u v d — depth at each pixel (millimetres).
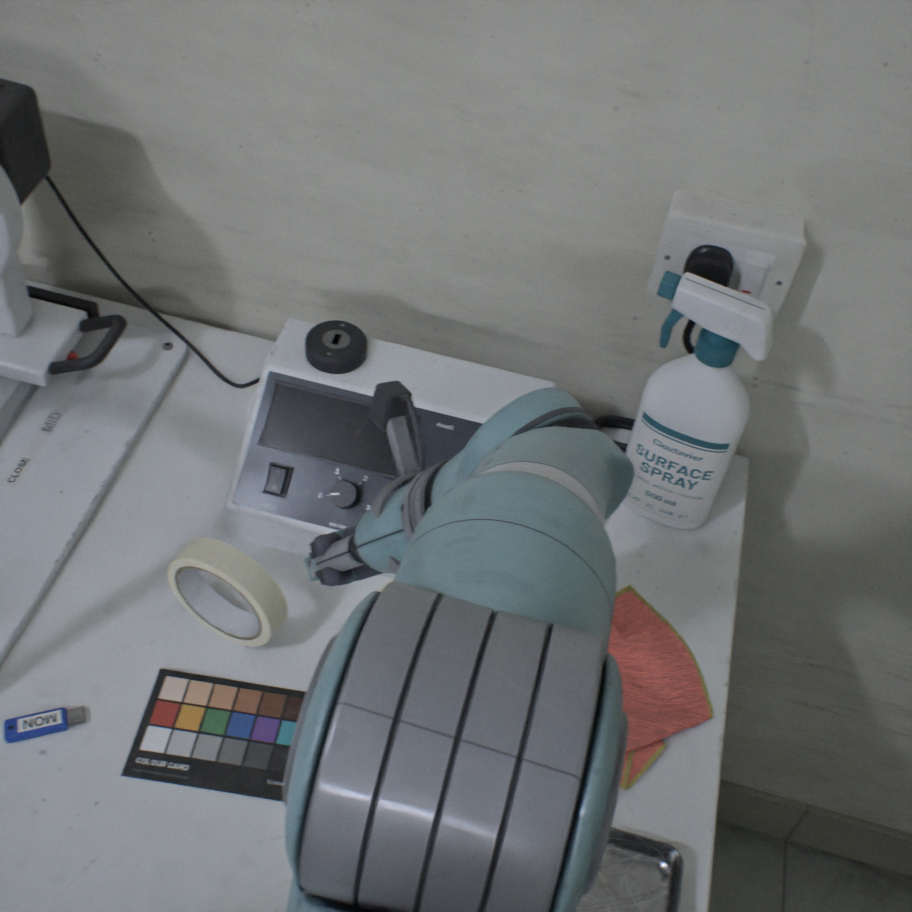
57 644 933
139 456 1067
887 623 1301
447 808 293
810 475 1163
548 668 310
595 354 1114
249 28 949
